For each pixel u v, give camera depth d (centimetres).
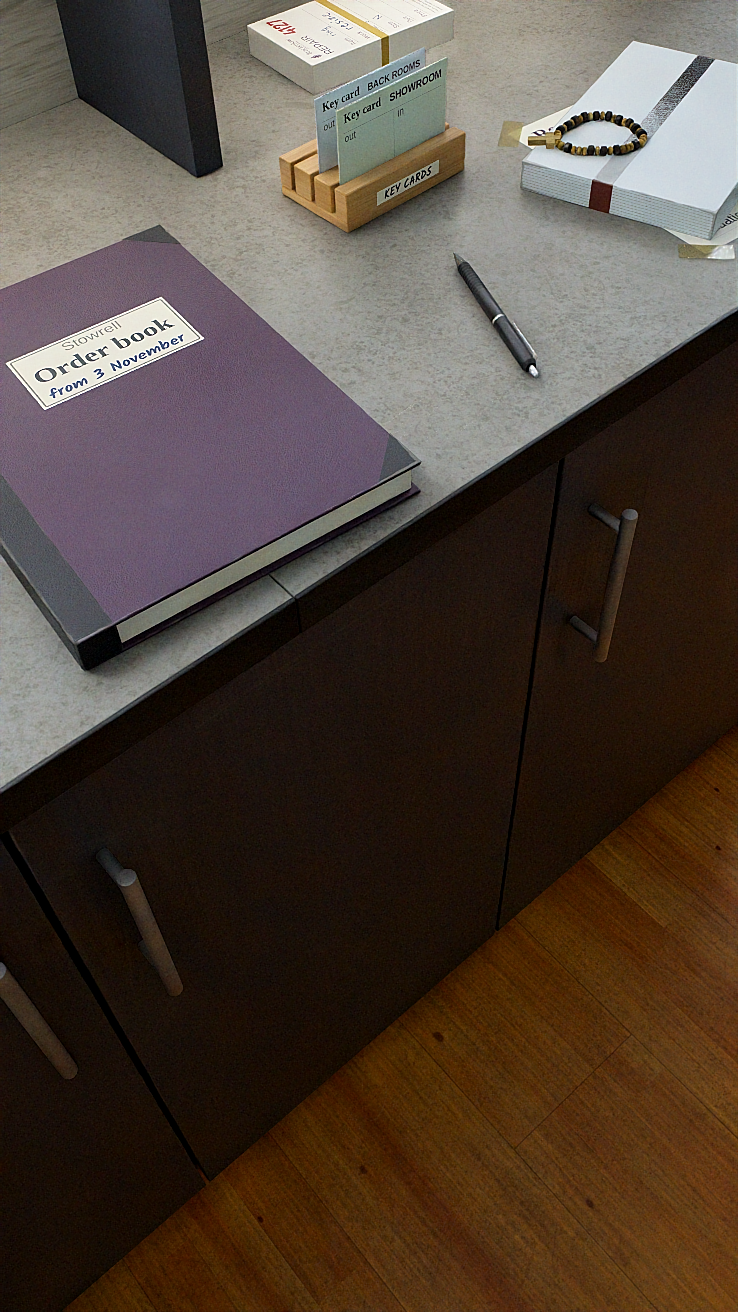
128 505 62.8
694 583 104.0
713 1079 129.0
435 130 84.4
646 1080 129.2
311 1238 120.4
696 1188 122.2
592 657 98.1
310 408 67.2
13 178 88.3
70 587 59.2
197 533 61.3
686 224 80.4
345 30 96.4
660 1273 117.4
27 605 61.8
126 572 59.8
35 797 56.6
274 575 62.5
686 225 80.5
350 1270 118.4
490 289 77.8
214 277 75.5
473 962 138.3
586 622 92.4
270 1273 118.5
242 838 75.2
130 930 72.6
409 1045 132.4
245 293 78.3
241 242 82.1
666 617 104.5
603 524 83.2
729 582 110.6
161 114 86.3
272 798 74.6
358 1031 118.2
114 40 85.8
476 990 136.1
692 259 79.2
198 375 69.4
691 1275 117.2
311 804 79.0
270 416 66.9
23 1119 78.7
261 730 68.5
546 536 78.2
